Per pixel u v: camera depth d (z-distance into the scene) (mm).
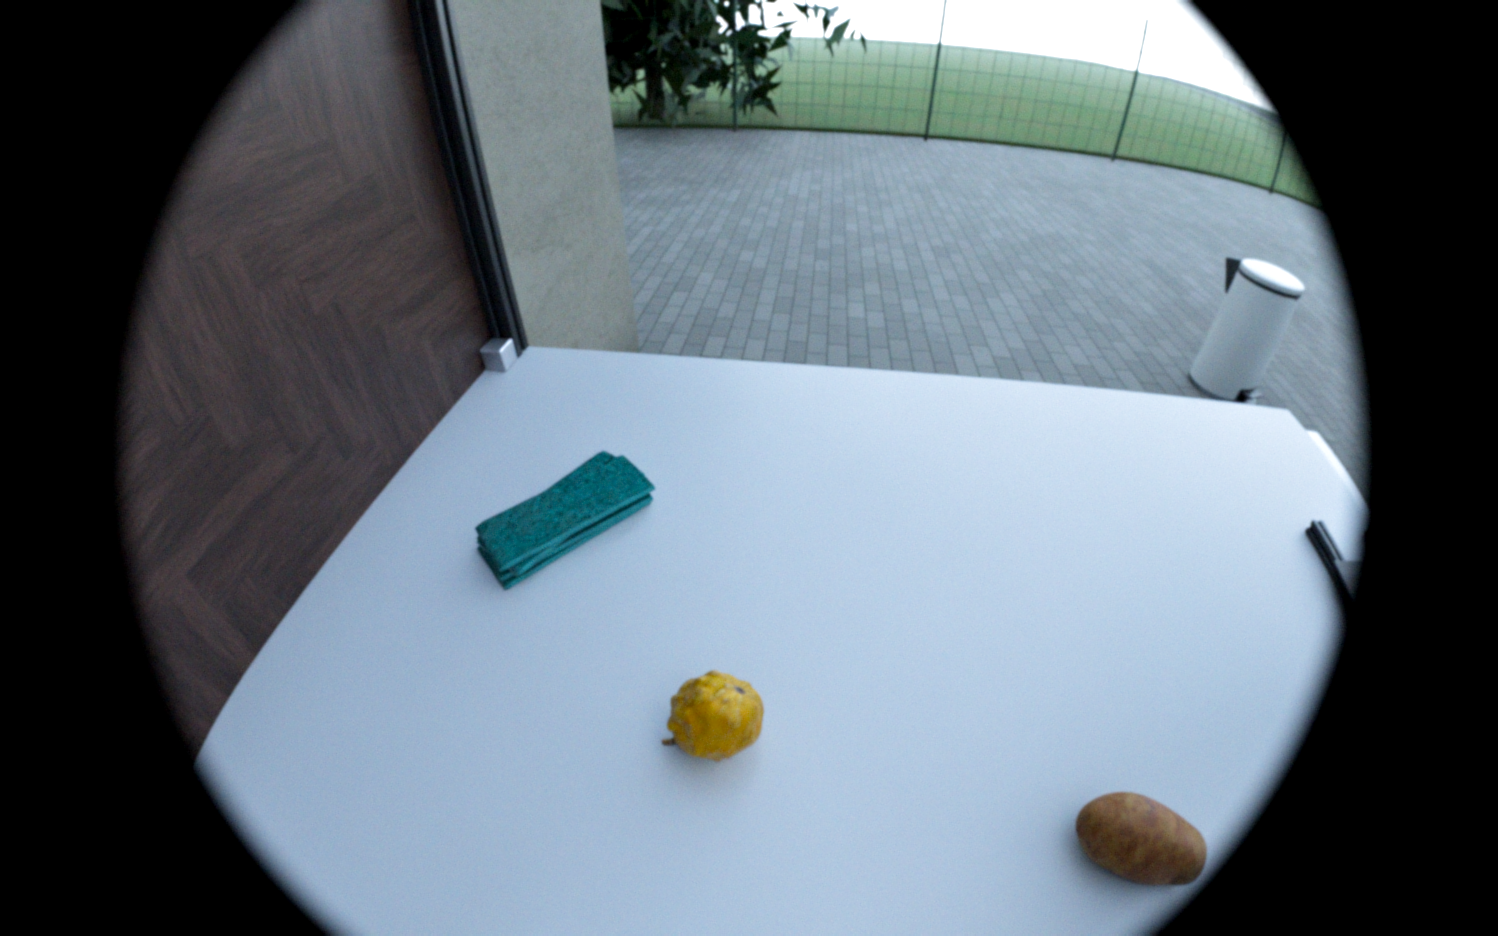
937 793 388
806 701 446
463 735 419
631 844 363
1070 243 3896
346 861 338
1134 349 2683
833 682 458
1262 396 2377
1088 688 446
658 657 476
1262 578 525
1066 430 723
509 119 1326
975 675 461
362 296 572
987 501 621
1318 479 643
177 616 374
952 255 3612
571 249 1786
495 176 1305
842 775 400
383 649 474
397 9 541
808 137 6755
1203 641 474
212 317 397
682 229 3977
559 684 456
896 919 326
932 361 2556
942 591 528
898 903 333
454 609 510
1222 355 2267
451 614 506
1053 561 554
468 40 1109
